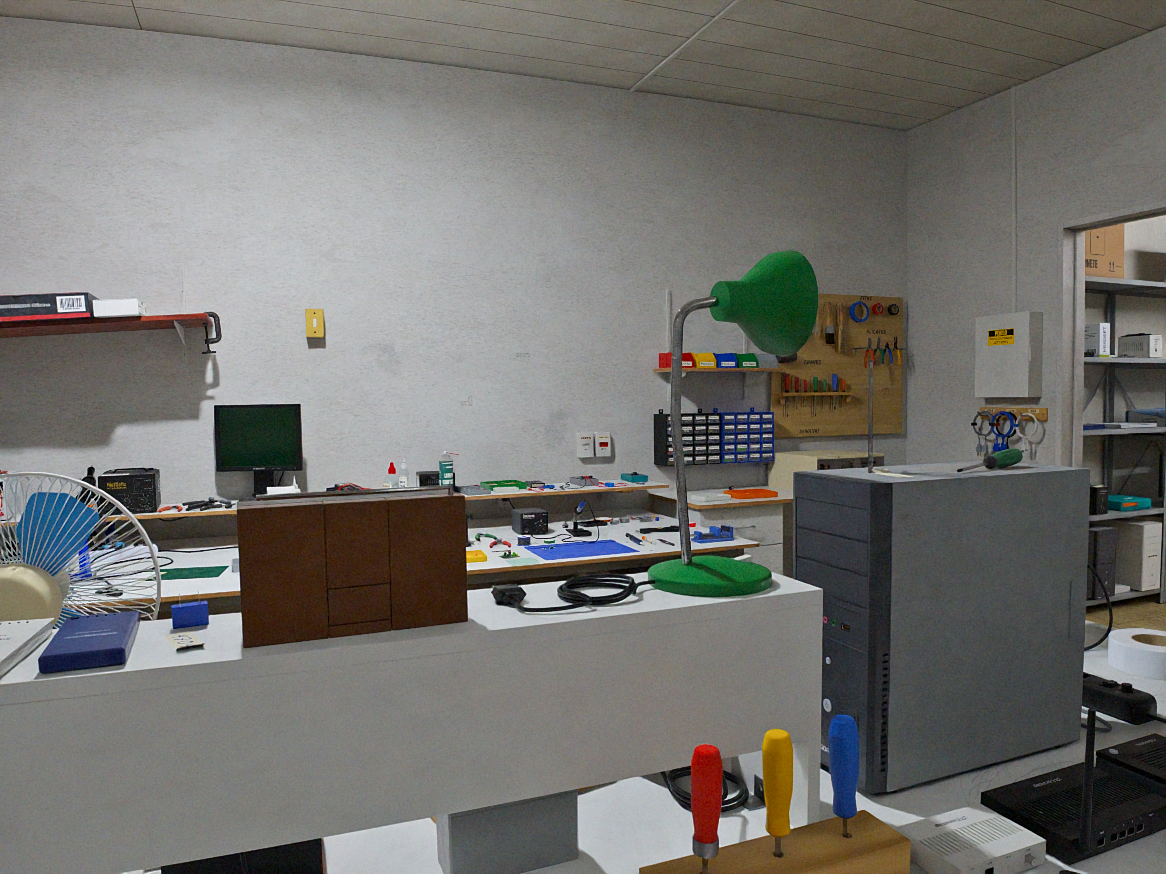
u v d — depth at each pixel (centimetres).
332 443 339.0
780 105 402.8
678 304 395.6
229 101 317.5
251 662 70.4
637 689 84.5
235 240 321.2
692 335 399.2
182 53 310.2
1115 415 518.1
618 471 388.1
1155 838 90.0
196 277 316.6
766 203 411.4
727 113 400.6
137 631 78.5
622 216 382.4
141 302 280.8
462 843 84.6
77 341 302.2
